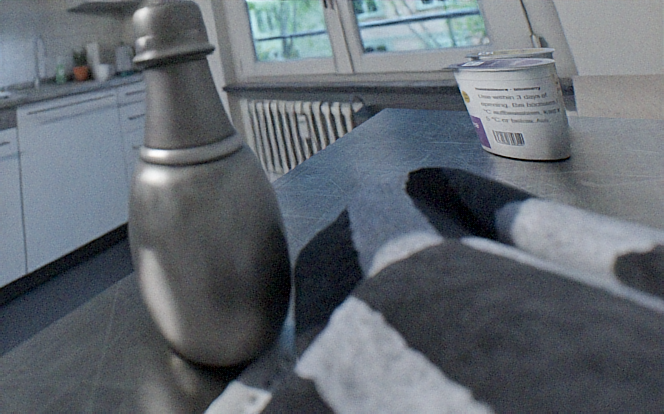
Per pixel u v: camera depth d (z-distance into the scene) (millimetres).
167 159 150
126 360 144
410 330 99
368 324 104
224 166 145
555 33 1051
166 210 139
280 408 91
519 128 275
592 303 80
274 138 1732
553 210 120
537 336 79
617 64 893
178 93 160
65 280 1574
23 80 2238
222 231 131
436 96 1284
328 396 92
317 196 262
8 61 2206
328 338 104
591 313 77
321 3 1613
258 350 128
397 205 151
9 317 1387
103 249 1783
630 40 877
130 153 1932
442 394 86
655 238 99
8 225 1482
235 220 133
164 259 134
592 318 76
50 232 1580
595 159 259
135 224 150
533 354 76
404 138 361
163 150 154
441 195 164
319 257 142
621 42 888
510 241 130
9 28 2256
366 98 1476
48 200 1606
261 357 133
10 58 2218
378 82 1384
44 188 1606
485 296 93
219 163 146
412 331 99
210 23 2054
